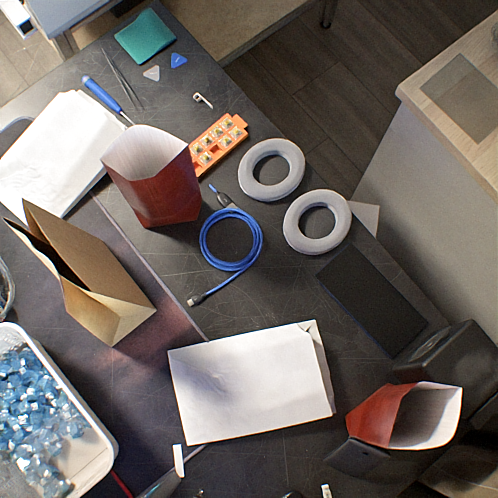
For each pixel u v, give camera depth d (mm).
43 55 1733
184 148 641
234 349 768
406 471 763
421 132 954
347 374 794
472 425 640
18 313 807
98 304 682
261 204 850
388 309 806
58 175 829
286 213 832
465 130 880
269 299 818
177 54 906
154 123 879
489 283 1101
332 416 781
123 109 884
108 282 673
